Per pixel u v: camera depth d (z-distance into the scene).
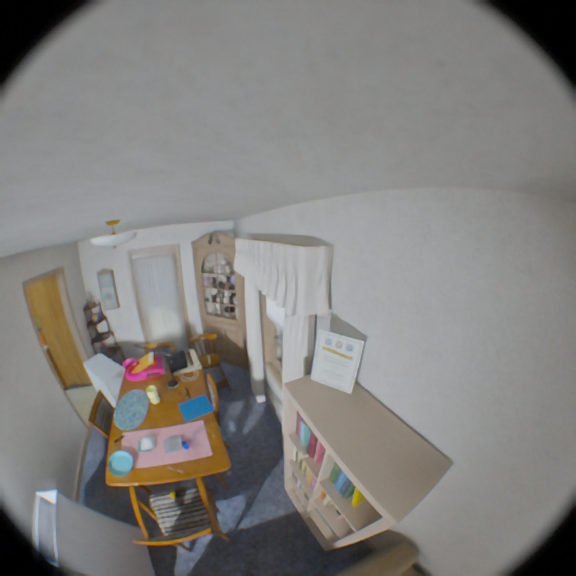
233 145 0.319
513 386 0.291
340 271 0.991
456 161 0.254
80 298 2.125
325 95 0.163
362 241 0.823
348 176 0.540
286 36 0.071
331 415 0.758
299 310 1.053
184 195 0.748
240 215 2.172
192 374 2.079
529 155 0.099
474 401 0.408
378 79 0.116
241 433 2.111
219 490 1.354
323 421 0.730
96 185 0.332
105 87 0.069
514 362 0.300
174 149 0.288
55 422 0.904
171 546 0.621
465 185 0.364
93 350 2.307
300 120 0.233
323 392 0.895
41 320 1.583
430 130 0.187
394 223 0.656
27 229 0.357
